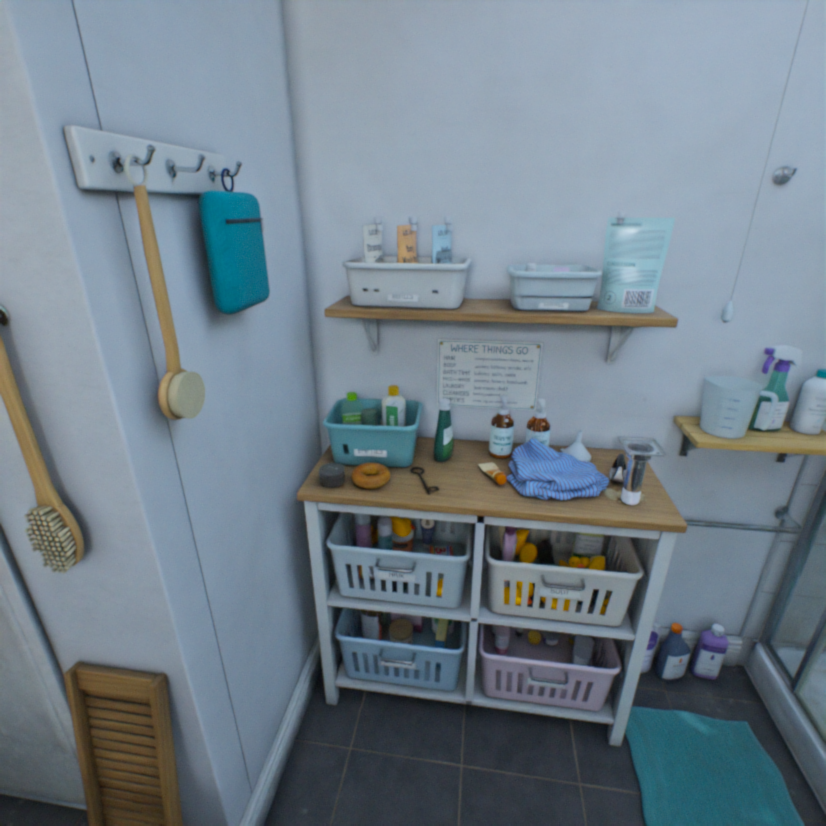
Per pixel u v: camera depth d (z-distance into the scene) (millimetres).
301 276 1340
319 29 1139
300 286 1337
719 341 1281
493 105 1147
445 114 1169
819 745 1314
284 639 1365
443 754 1413
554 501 1184
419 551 1563
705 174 1139
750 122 1087
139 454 736
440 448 1343
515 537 1406
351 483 1264
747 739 1441
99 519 774
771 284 1210
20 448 700
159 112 737
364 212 1286
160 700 892
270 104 1098
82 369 666
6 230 601
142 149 683
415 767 1381
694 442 1237
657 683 1622
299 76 1183
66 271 611
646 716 1507
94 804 978
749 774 1353
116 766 966
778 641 1623
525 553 1452
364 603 1371
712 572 1564
